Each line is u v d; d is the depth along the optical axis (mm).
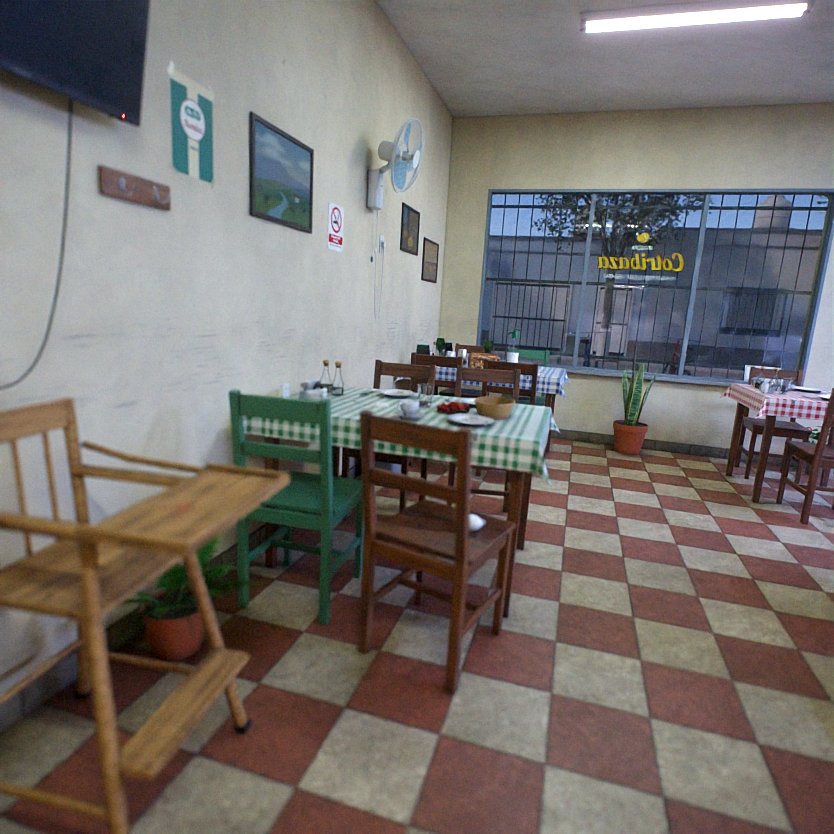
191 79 1904
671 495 3868
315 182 2820
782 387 3888
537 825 1315
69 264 1537
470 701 1717
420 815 1322
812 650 2100
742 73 3945
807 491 3429
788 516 3580
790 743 1623
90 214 1583
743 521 3439
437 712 1662
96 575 1062
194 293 2041
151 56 1728
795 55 3639
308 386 2595
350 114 3117
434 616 2177
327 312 3120
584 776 1463
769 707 1771
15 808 1280
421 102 4281
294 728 1568
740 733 1651
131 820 1267
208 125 2011
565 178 5009
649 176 4809
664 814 1365
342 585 2372
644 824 1334
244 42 2154
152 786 1357
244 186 2257
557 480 4058
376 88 3424
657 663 1965
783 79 4001
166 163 1838
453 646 1717
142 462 1412
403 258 4287
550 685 1814
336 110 2951
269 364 2594
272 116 2391
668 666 1950
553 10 3274
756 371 4616
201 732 1533
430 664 1883
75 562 1267
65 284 1532
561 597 2383
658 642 2092
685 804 1398
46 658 1608
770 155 4527
